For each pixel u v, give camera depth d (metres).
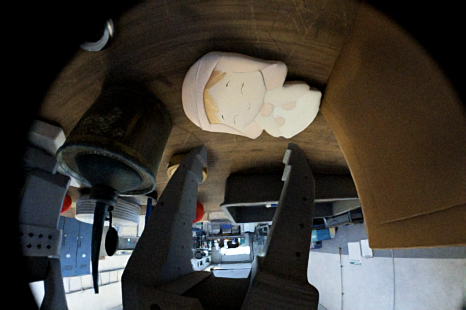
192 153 0.056
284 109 0.077
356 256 1.781
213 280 0.052
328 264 2.635
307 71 0.054
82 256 1.306
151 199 0.200
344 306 1.842
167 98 0.064
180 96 0.065
